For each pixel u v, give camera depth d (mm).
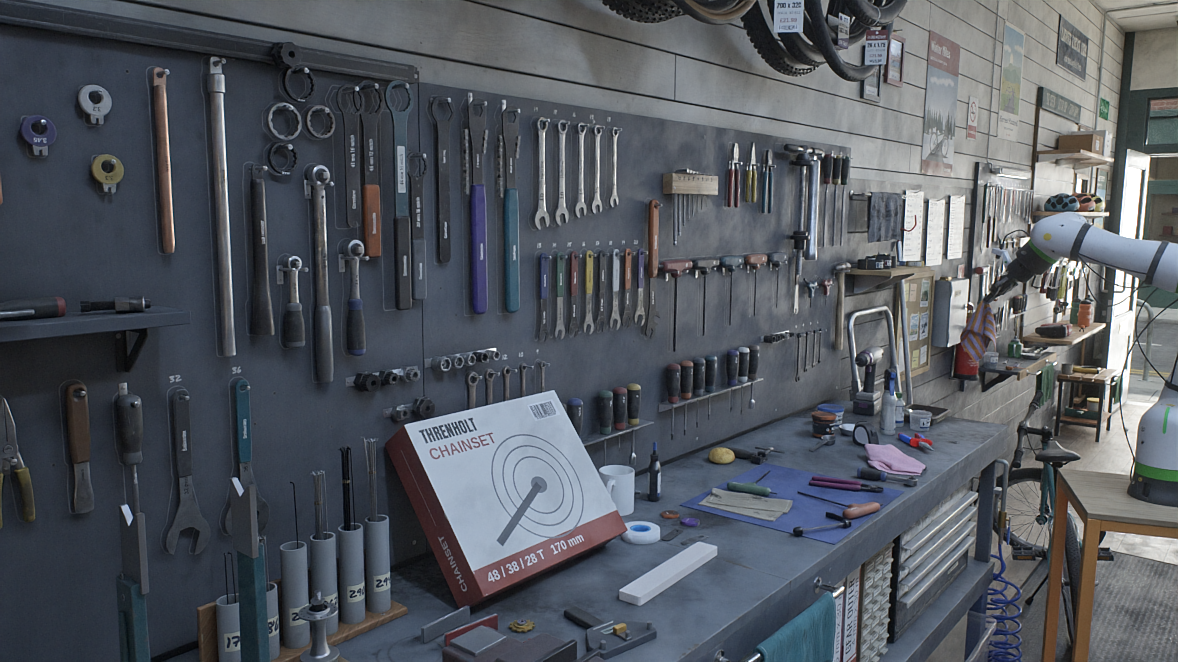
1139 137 7117
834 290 3049
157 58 1206
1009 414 5265
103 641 1222
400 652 1338
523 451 1670
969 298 4336
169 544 1269
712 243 2388
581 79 1930
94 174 1144
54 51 1107
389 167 1526
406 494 1625
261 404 1377
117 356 1199
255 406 1370
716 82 2363
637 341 2156
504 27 1735
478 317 1727
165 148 1205
